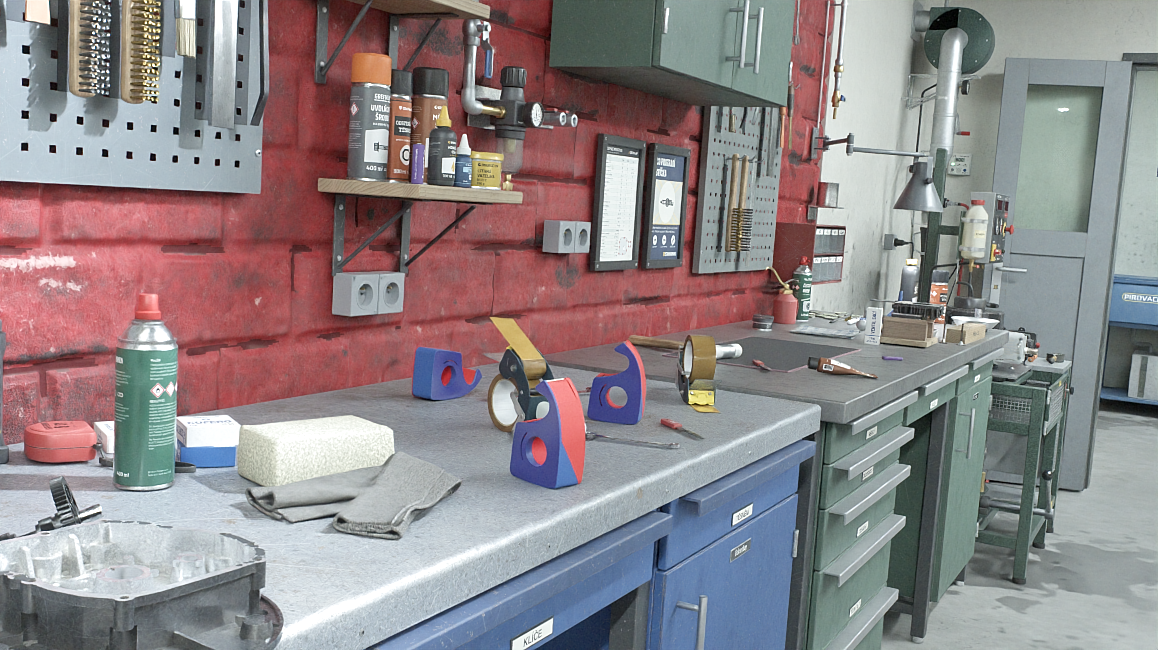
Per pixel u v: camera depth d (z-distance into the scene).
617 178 2.767
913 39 5.194
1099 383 5.603
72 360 1.509
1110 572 4.264
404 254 2.071
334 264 1.907
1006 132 5.484
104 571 0.857
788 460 1.899
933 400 3.042
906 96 5.207
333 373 1.953
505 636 1.210
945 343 3.323
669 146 2.990
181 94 1.571
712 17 2.530
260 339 1.806
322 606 0.935
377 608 0.982
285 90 1.781
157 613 0.814
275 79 1.762
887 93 4.910
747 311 3.707
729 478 1.711
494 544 1.147
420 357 1.880
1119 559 4.444
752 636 1.936
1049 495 4.152
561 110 2.555
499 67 2.291
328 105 1.871
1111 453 6.608
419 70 1.946
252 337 1.788
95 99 1.453
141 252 1.584
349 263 1.957
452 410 1.813
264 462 1.272
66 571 0.937
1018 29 5.615
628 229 2.849
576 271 2.671
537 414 1.632
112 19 1.462
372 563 1.052
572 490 1.362
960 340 3.309
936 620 3.627
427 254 2.162
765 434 1.841
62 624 0.802
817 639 2.279
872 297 5.063
